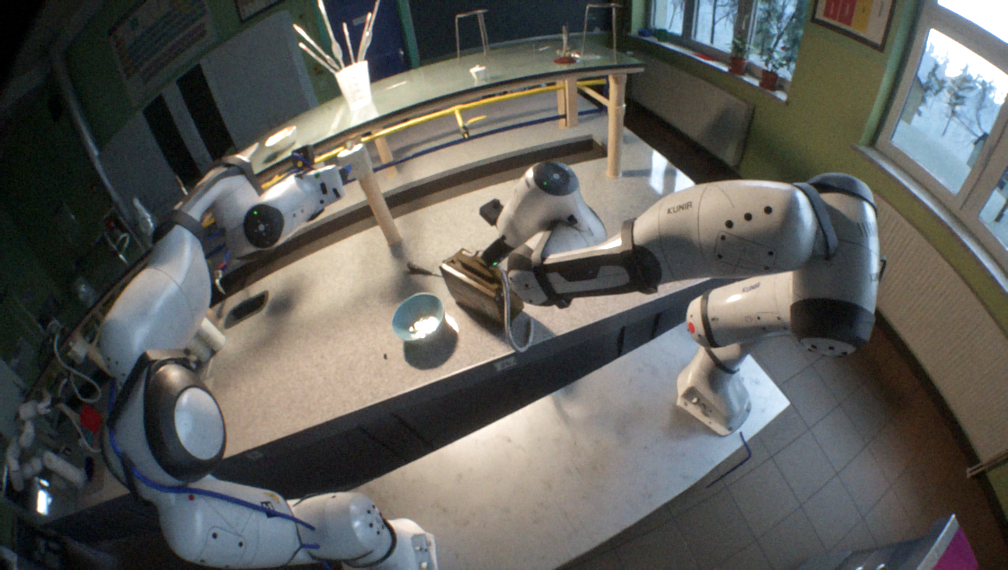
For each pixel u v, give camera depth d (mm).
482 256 681
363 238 1252
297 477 998
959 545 499
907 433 1545
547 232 512
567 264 444
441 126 1860
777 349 1943
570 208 509
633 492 783
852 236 301
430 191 1563
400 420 1026
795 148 2205
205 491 203
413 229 1262
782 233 295
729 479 1526
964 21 658
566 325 985
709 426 864
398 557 581
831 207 315
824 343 321
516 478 806
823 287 314
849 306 294
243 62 1758
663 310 1109
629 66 1064
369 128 872
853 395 1733
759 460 1569
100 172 1140
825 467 1507
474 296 920
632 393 935
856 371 1825
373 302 1051
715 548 1339
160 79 1296
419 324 992
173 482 164
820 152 2010
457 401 1055
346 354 934
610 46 3716
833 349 316
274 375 885
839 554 1045
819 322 313
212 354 926
